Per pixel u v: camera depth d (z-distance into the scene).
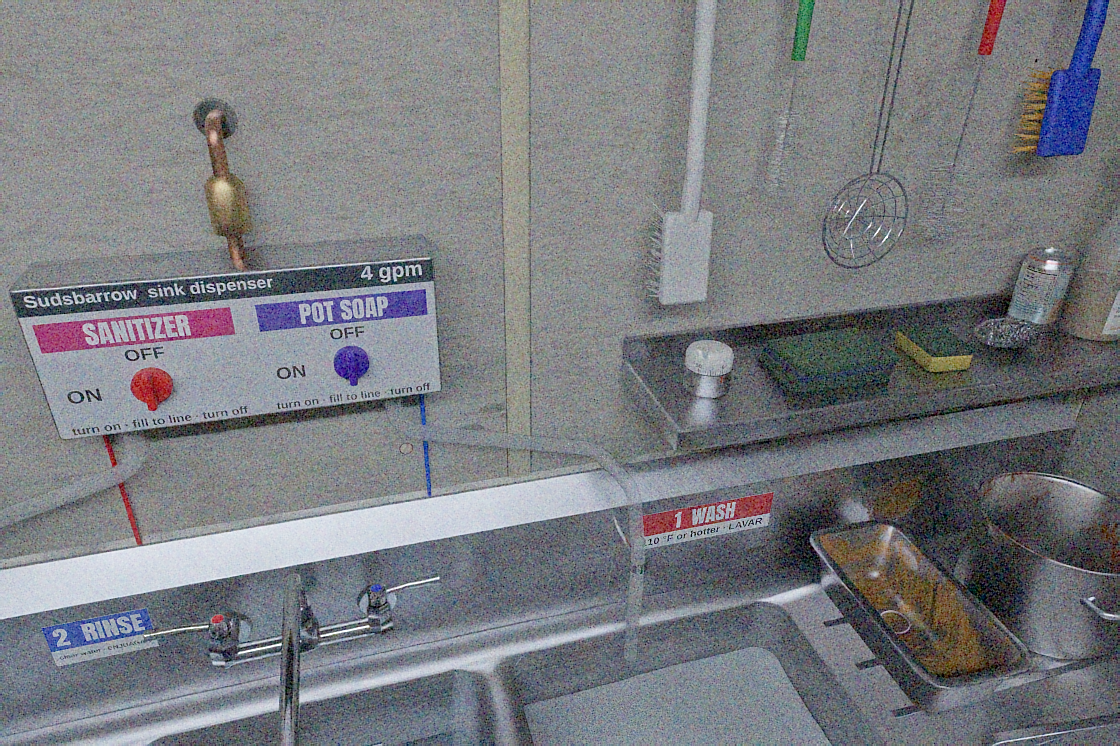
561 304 1.049
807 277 1.146
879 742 1.075
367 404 1.035
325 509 1.091
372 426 1.053
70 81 0.775
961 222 1.180
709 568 1.309
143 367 0.842
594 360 1.107
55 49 0.760
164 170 0.835
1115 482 1.393
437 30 0.847
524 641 1.206
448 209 0.943
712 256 1.082
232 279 0.825
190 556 1.036
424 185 0.921
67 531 0.998
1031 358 1.138
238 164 0.853
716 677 1.286
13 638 0.991
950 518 1.432
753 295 1.133
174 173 0.840
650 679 1.277
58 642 1.011
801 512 1.309
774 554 1.340
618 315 1.083
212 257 0.858
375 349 0.909
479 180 0.937
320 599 1.103
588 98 0.929
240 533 1.055
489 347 1.048
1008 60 1.071
